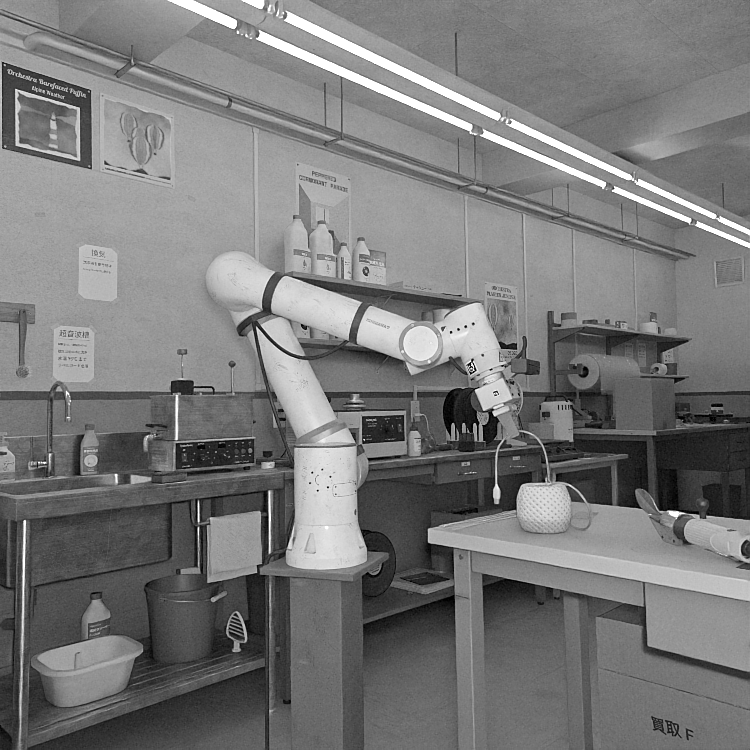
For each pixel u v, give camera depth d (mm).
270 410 3231
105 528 2147
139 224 2824
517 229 4733
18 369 2441
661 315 6278
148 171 2859
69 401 2356
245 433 2610
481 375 1323
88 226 2680
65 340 2598
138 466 2740
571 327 4796
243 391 3133
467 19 2918
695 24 3006
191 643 2428
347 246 3619
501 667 2863
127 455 2711
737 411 6119
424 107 2946
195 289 2987
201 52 3066
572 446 4142
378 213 3794
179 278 2937
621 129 3797
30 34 2489
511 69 3356
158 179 2888
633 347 5865
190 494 2260
